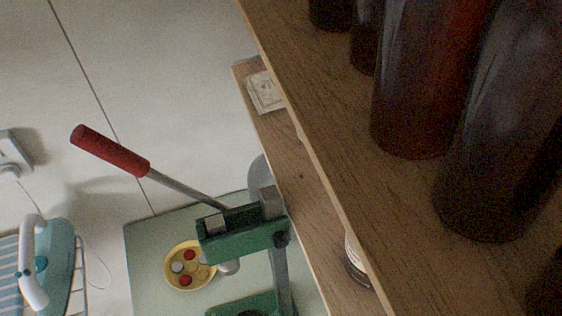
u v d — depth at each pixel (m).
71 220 1.200
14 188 1.060
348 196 0.374
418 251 0.339
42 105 0.920
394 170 0.387
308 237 0.696
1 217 1.117
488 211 0.356
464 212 0.357
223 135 1.135
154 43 0.893
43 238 1.045
